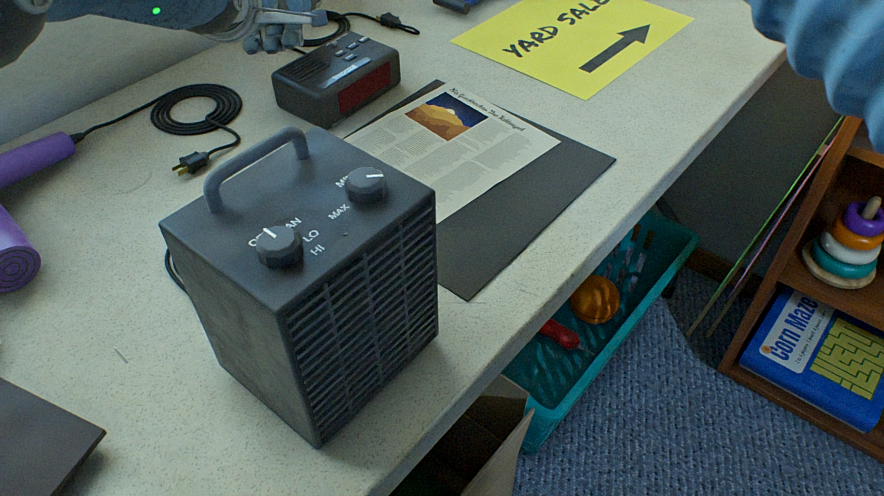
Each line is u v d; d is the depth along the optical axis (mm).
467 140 919
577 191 843
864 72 240
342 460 588
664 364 1540
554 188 847
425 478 1295
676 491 1325
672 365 1538
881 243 1268
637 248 1555
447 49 1106
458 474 1343
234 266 476
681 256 1400
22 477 551
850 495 1318
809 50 260
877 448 1306
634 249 1562
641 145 916
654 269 1551
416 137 923
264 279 467
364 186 513
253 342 519
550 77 1039
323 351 520
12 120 941
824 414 1360
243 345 544
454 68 1062
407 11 1204
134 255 768
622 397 1478
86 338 684
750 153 1467
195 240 494
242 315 497
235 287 470
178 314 706
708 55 1089
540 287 732
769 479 1342
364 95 962
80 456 567
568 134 934
